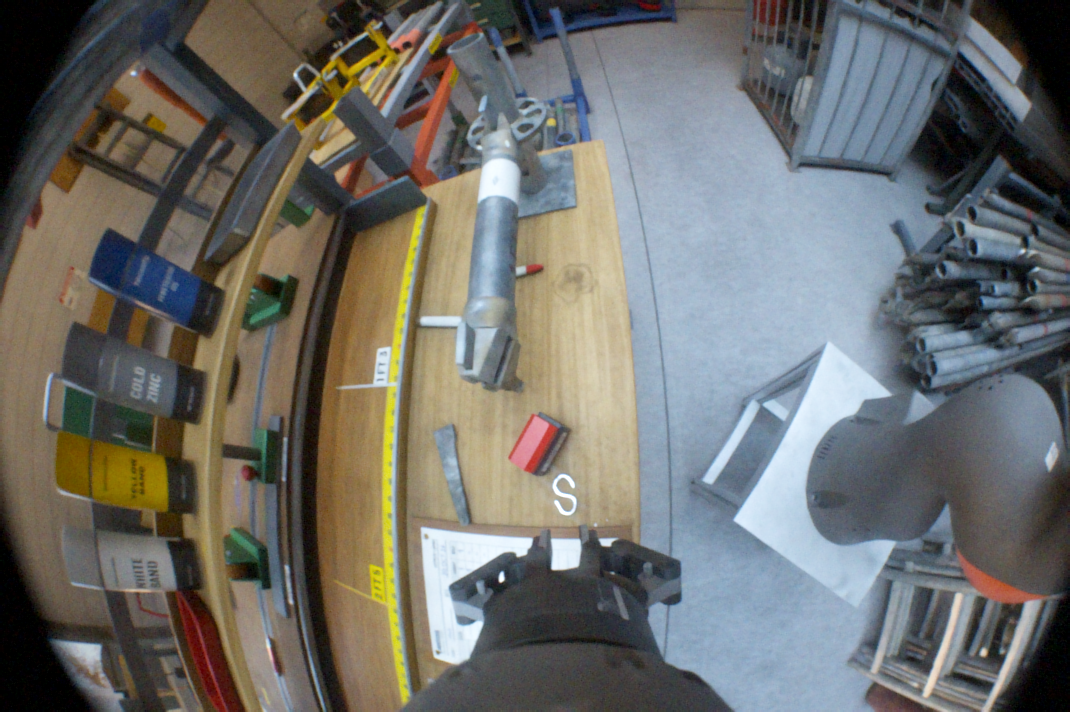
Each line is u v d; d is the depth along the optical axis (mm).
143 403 158
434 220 575
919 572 467
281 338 558
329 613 398
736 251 1182
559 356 427
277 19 1373
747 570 865
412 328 499
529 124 380
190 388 218
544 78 1903
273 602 398
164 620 619
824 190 1109
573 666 50
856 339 932
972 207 259
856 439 357
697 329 1155
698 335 1148
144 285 160
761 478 466
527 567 162
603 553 188
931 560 408
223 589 178
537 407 418
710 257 1210
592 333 423
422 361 491
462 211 558
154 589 109
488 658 57
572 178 498
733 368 1078
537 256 480
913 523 199
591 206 478
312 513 515
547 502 381
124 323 180
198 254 286
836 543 371
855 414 423
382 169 699
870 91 617
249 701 126
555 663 52
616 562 184
